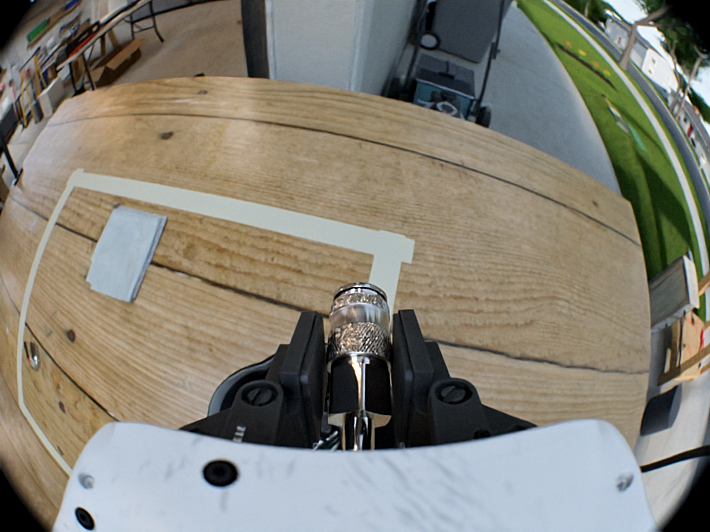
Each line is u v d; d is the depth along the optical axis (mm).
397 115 490
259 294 344
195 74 1786
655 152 2392
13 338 233
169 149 425
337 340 110
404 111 497
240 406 66
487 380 322
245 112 468
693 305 622
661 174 2141
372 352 104
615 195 494
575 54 3277
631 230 458
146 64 1916
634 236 453
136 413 264
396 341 100
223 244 365
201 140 436
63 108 508
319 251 372
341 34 499
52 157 416
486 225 411
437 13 1798
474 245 395
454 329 346
